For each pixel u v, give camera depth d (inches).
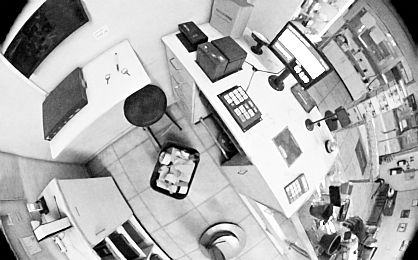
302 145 25.16
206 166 58.88
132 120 32.42
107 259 24.05
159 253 44.50
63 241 14.79
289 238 37.62
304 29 40.36
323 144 26.15
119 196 46.10
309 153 25.08
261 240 54.65
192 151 44.14
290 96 27.13
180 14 22.69
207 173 58.35
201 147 60.18
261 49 28.82
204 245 49.91
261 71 27.35
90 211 25.94
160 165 42.16
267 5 23.71
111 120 41.93
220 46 21.26
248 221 56.10
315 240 38.27
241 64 25.04
